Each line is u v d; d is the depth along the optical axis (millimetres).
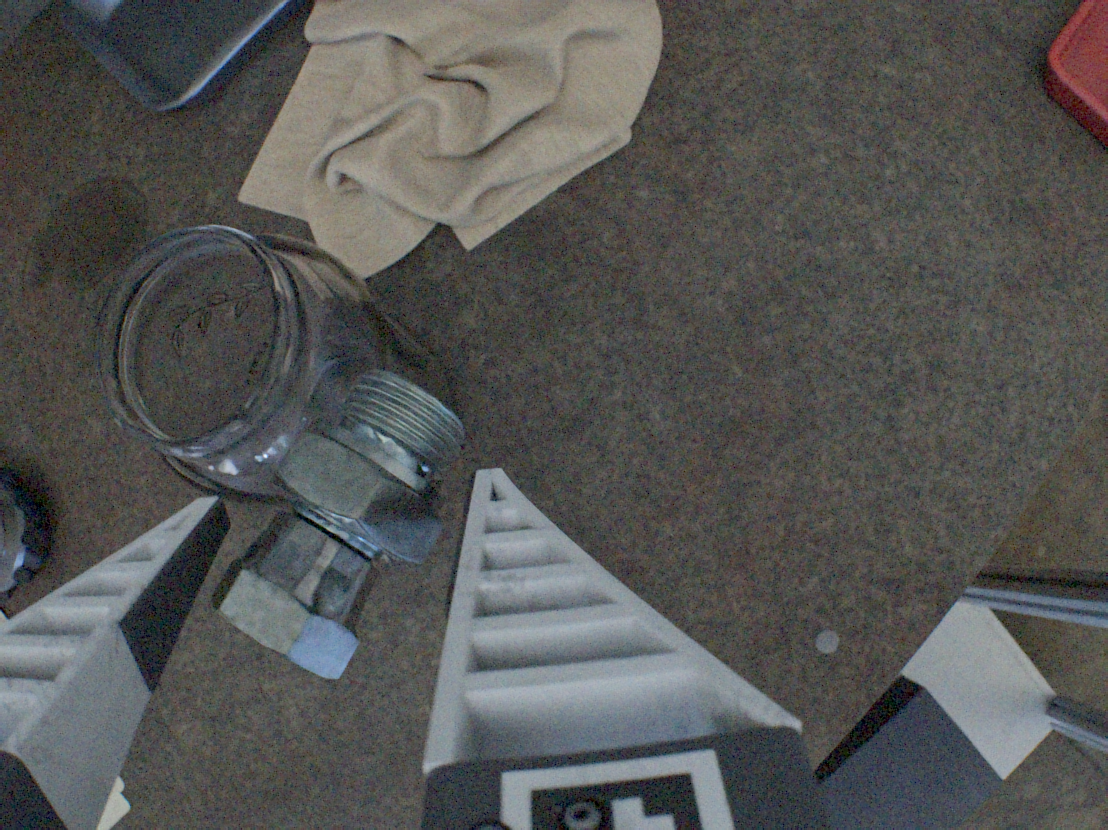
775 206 401
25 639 91
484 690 78
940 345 384
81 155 446
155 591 106
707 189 405
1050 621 1185
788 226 399
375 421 127
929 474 375
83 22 423
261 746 384
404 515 123
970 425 377
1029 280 384
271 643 113
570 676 79
